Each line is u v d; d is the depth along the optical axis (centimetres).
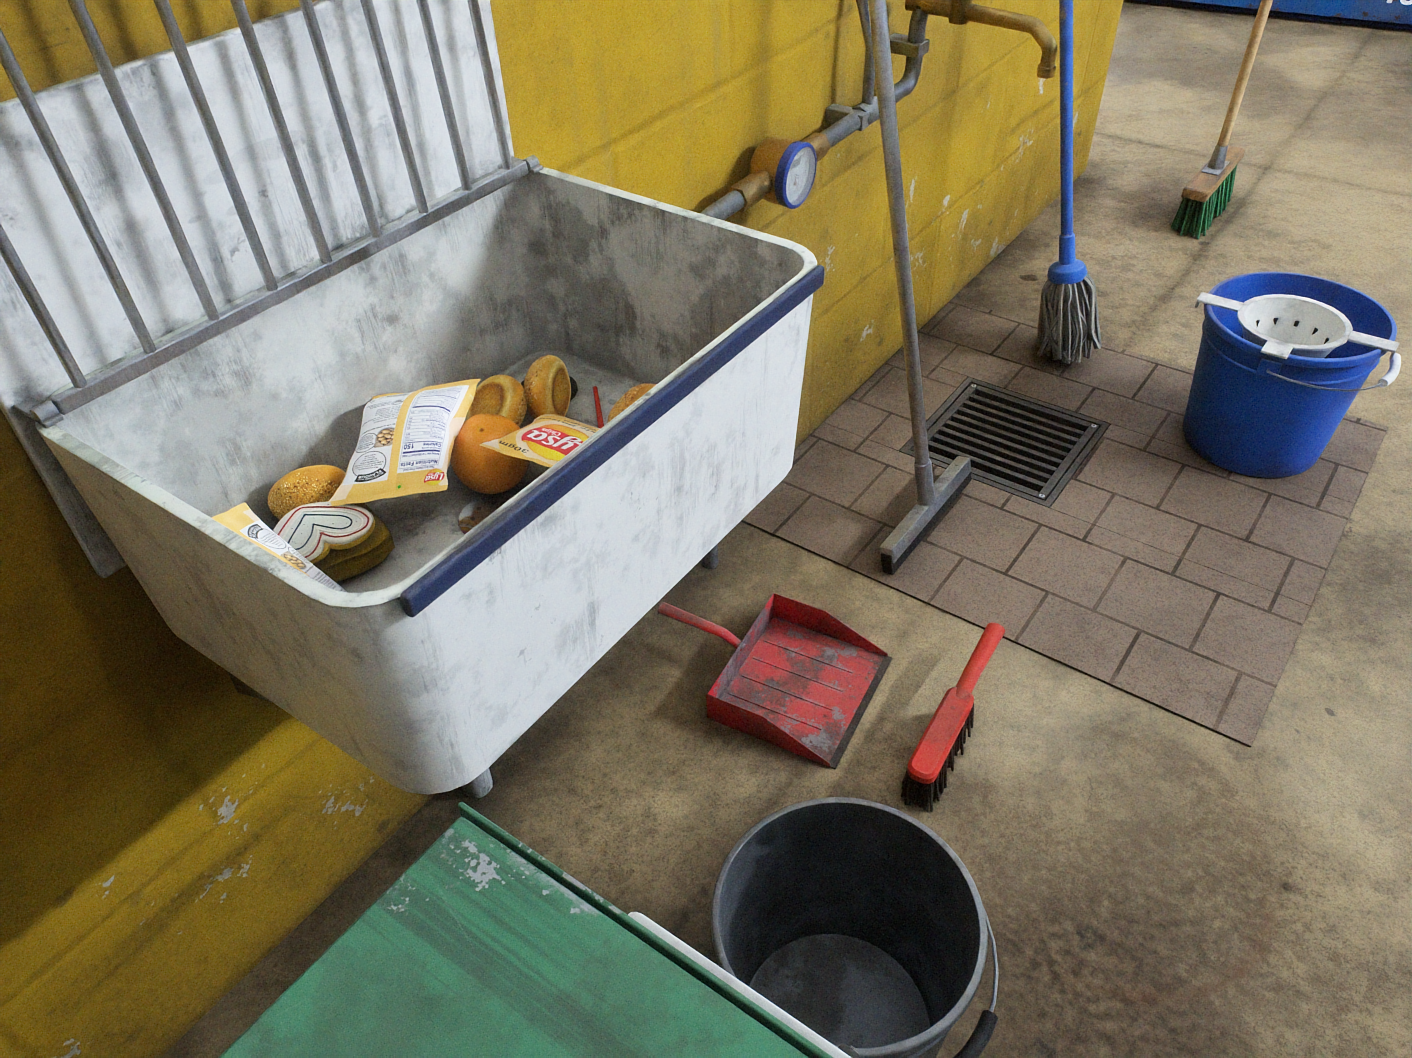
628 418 79.6
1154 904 136.0
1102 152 303.2
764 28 147.0
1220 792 147.8
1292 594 174.4
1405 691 159.9
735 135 150.8
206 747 113.3
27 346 82.3
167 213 83.9
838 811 119.3
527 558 76.5
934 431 209.3
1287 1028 124.6
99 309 85.6
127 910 113.0
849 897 128.6
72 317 84.1
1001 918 135.0
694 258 107.1
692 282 108.9
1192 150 302.1
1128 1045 123.5
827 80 165.6
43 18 76.3
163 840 113.4
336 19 93.0
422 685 73.5
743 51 145.0
